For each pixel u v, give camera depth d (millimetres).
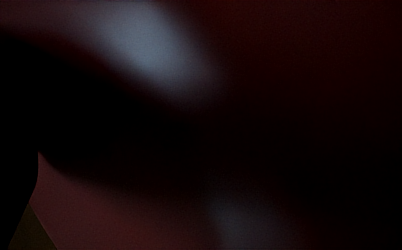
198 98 83
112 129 96
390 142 79
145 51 85
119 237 111
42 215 132
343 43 78
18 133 111
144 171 95
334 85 78
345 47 78
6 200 105
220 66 80
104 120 96
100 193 108
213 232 89
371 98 78
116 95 91
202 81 82
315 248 83
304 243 83
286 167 80
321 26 78
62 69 99
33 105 112
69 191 117
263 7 79
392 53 78
